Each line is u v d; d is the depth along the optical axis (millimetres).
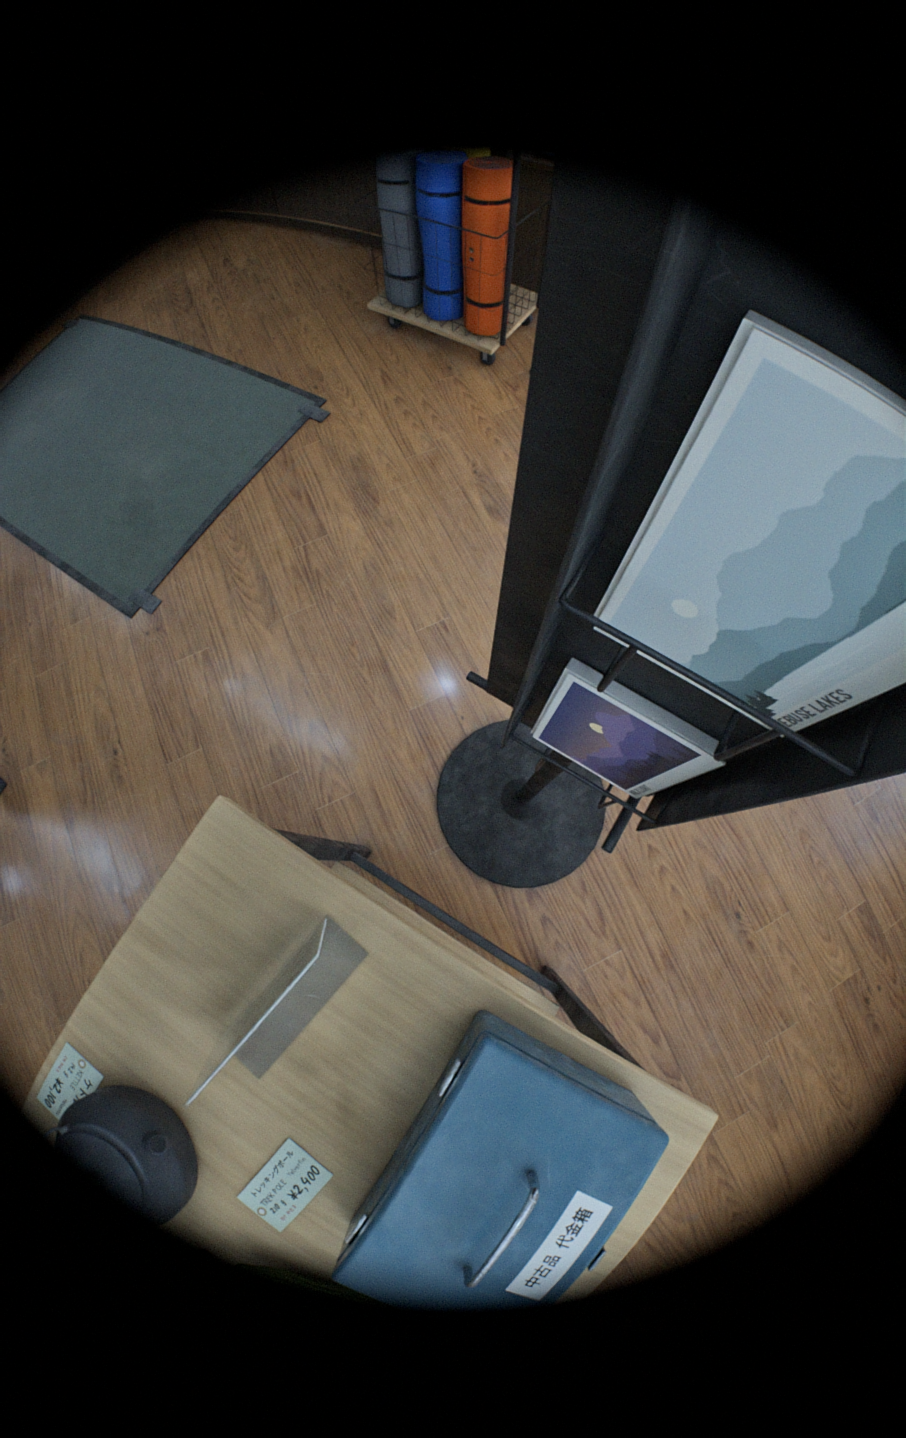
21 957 1089
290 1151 394
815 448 109
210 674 1279
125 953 438
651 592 192
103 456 1476
